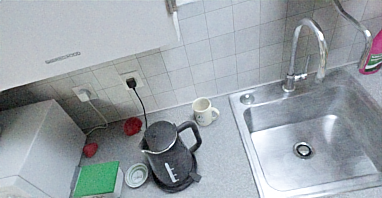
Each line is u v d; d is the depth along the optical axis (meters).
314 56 0.979
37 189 0.760
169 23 0.474
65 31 0.467
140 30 0.479
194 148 0.846
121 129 1.097
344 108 0.998
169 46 0.885
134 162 0.953
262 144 1.054
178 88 1.037
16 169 0.711
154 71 0.961
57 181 0.855
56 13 0.441
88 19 0.454
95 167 0.883
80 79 0.956
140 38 0.492
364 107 0.881
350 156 0.924
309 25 0.696
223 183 0.802
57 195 0.842
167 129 0.732
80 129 1.062
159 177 0.796
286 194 0.726
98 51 0.505
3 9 0.428
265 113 1.030
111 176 0.838
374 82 0.924
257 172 0.796
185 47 0.894
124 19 0.460
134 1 0.438
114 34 0.481
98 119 1.131
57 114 0.925
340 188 0.699
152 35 0.490
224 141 0.914
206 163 0.869
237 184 0.788
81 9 0.440
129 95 1.040
